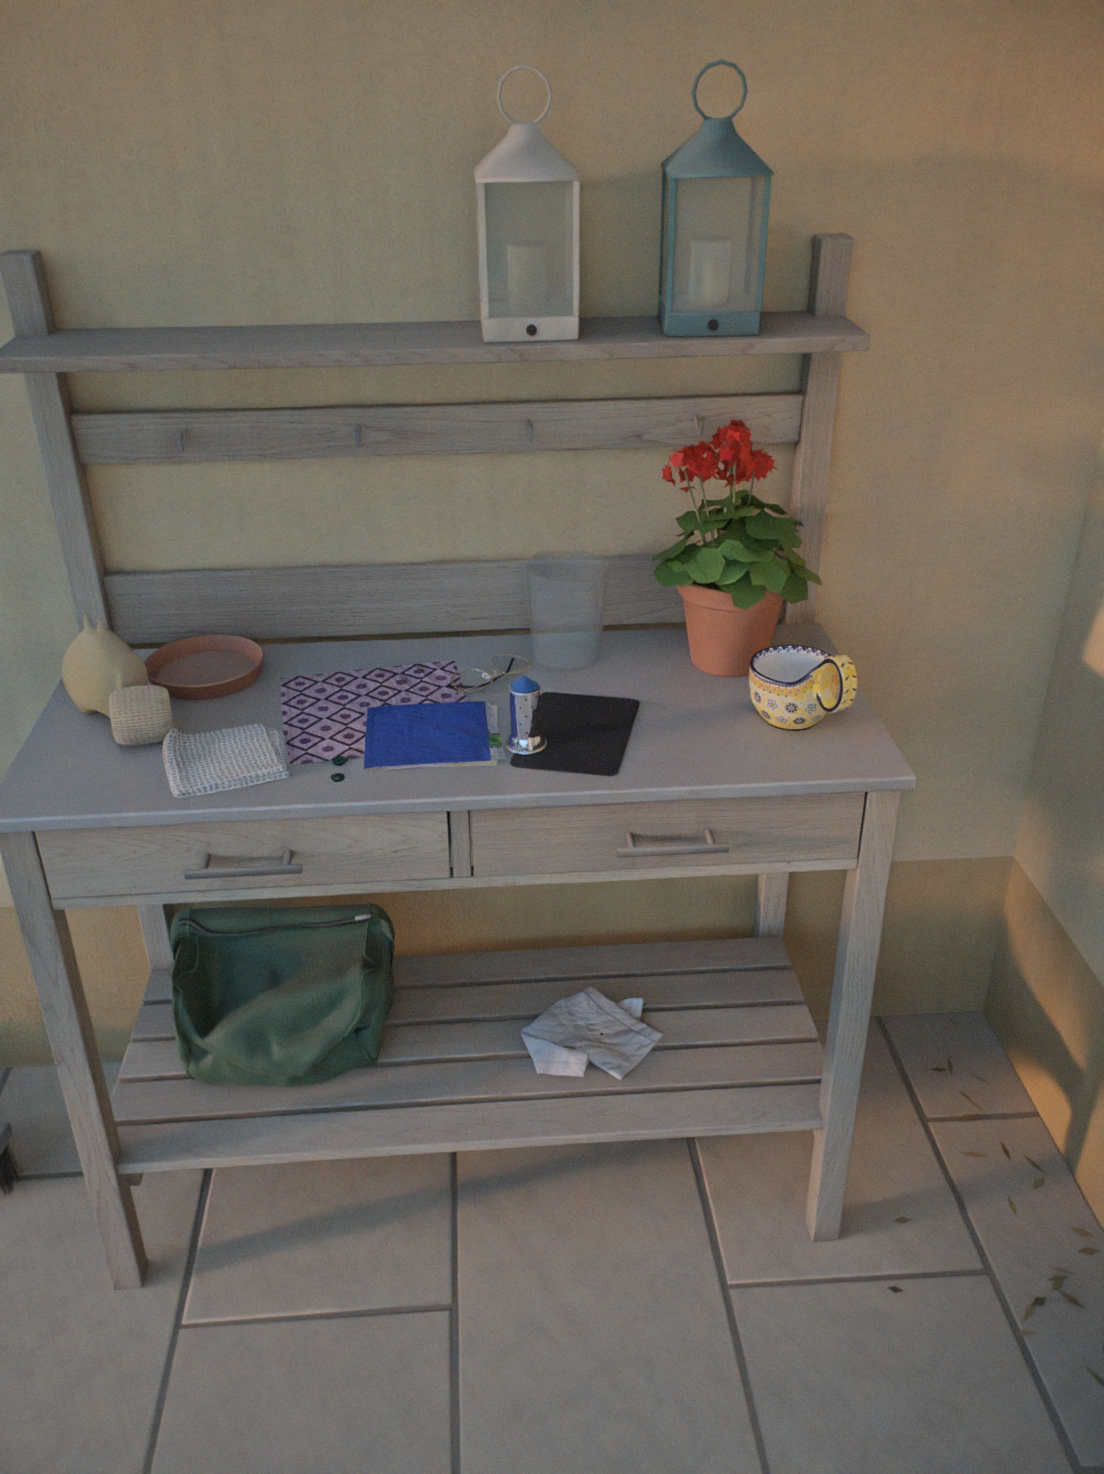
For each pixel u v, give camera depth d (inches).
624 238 69.17
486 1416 70.51
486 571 76.49
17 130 64.82
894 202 69.27
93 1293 77.56
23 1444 69.69
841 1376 72.31
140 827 61.94
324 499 75.04
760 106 66.54
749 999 84.83
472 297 70.10
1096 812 78.90
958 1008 97.92
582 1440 69.28
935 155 68.29
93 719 69.04
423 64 64.56
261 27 63.35
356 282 69.32
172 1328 75.46
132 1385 72.43
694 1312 75.83
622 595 77.87
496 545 77.15
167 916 86.96
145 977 91.15
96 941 89.33
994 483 77.45
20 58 63.35
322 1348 74.12
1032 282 71.85
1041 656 83.49
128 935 89.27
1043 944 87.12
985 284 71.71
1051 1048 86.72
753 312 65.48
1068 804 82.54
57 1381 72.74
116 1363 73.60
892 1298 76.54
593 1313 75.82
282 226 67.73
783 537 68.32
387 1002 81.35
